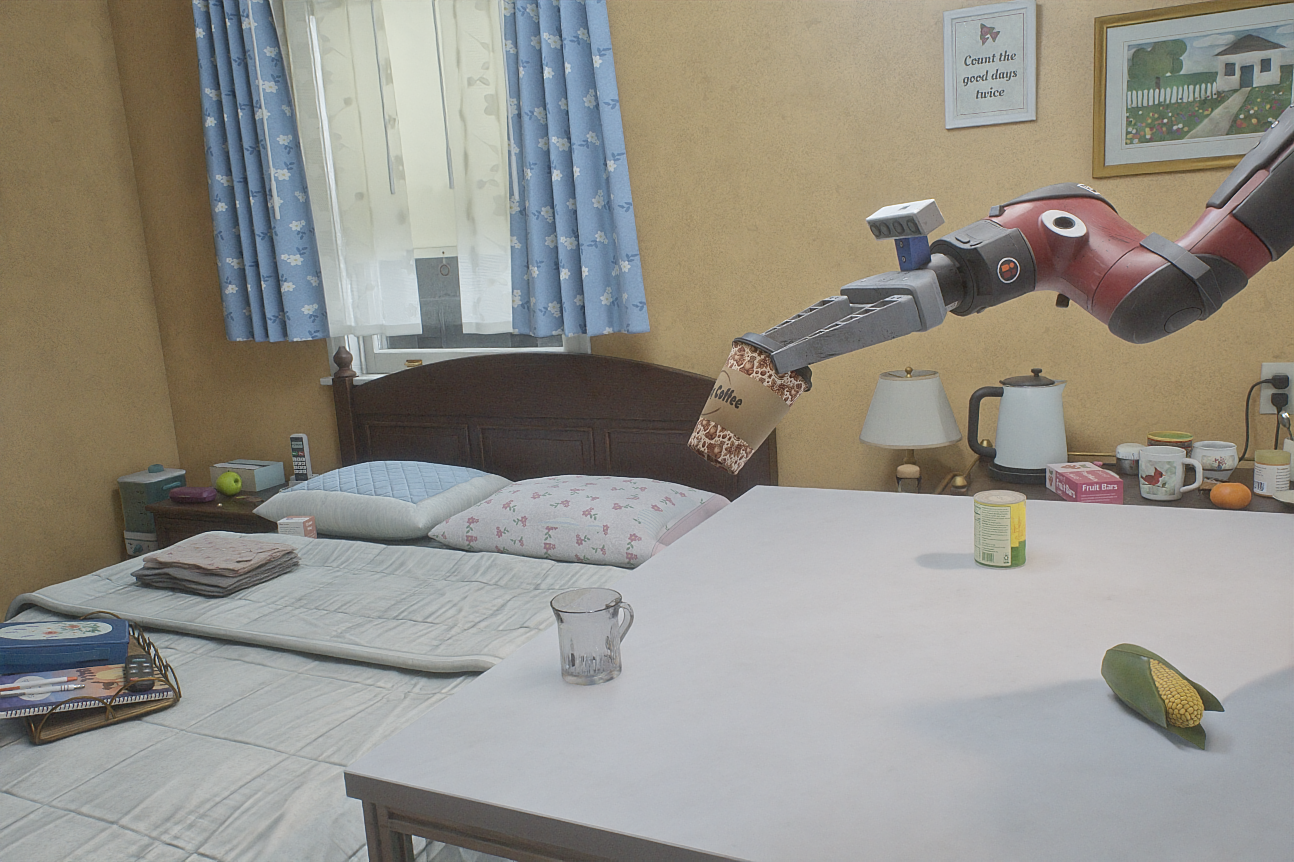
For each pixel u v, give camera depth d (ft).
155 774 5.202
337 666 6.427
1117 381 7.942
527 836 3.217
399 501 9.039
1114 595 4.636
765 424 3.066
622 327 9.192
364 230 10.531
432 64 10.035
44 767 5.360
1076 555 5.194
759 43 8.616
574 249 9.154
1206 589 4.639
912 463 8.182
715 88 8.852
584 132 8.829
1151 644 4.104
